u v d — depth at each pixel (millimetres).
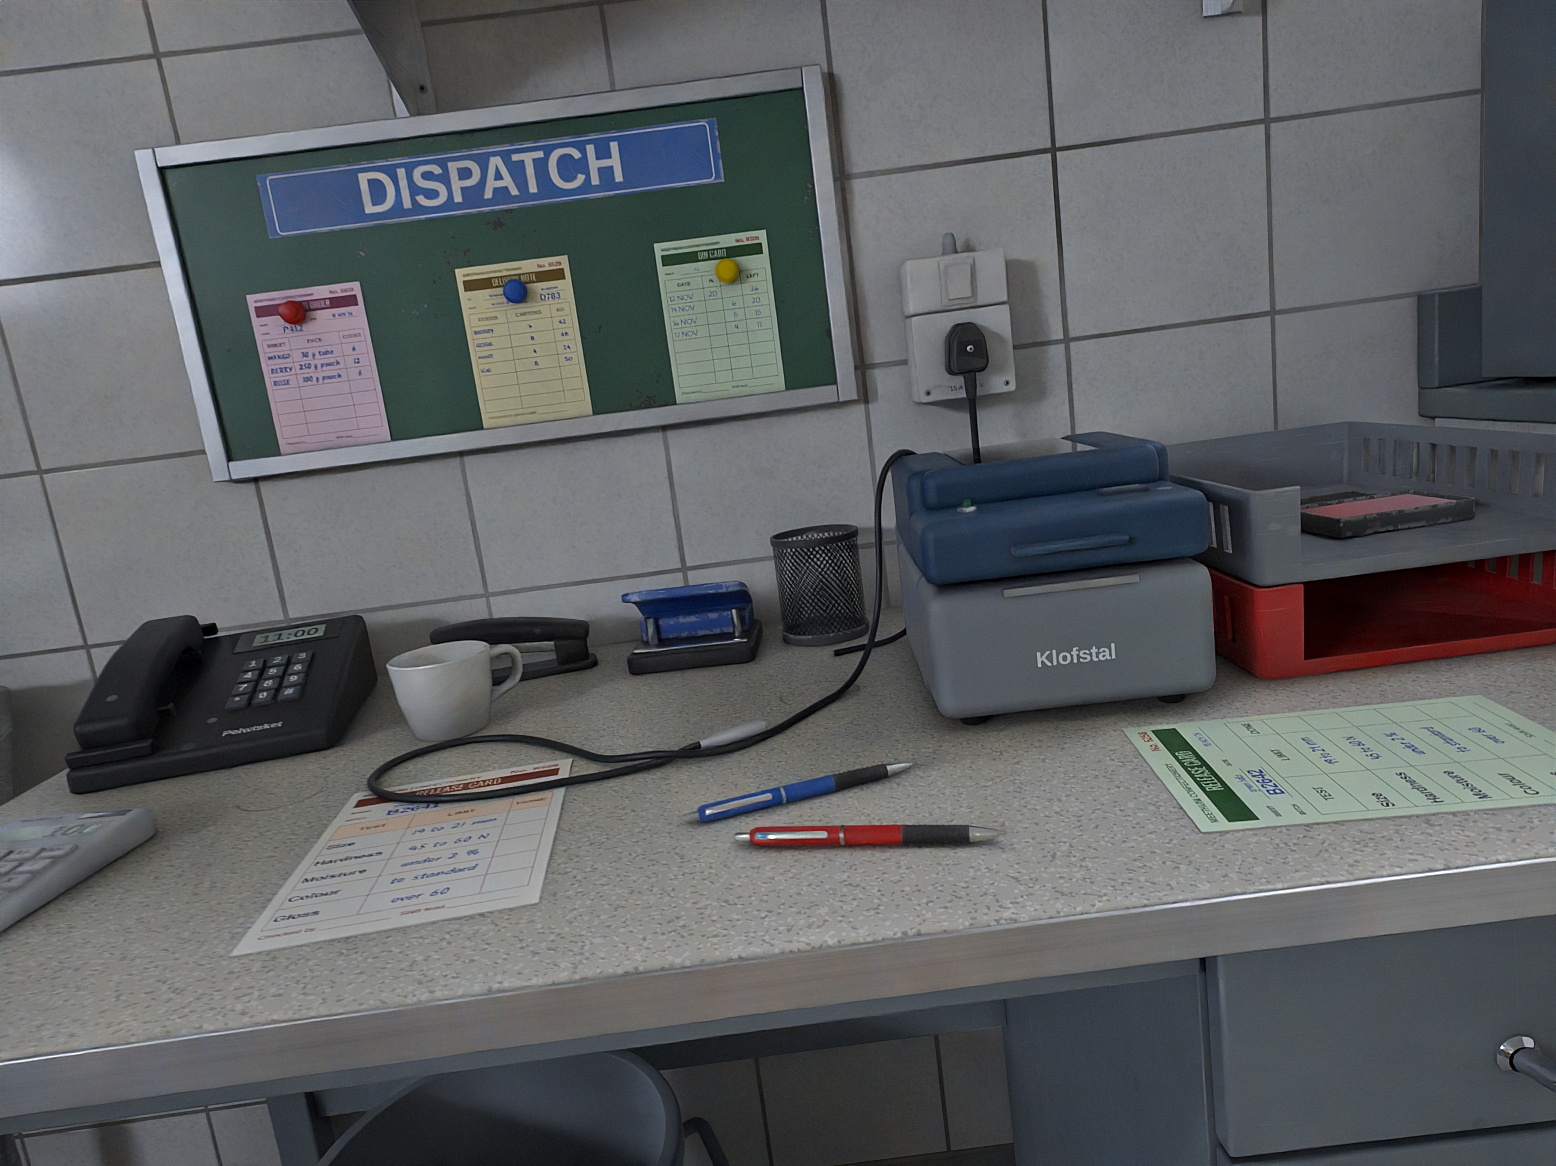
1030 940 452
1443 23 971
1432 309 993
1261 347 1022
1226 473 1016
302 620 1051
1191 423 1035
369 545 1037
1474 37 974
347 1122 1157
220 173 953
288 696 857
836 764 655
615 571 1048
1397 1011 498
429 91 955
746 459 1030
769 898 497
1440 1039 502
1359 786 533
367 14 851
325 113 961
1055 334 1015
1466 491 851
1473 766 539
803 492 1038
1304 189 995
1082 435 822
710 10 953
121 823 664
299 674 887
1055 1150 929
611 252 975
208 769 807
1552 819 480
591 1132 970
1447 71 979
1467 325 992
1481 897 453
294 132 943
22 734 1065
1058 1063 867
